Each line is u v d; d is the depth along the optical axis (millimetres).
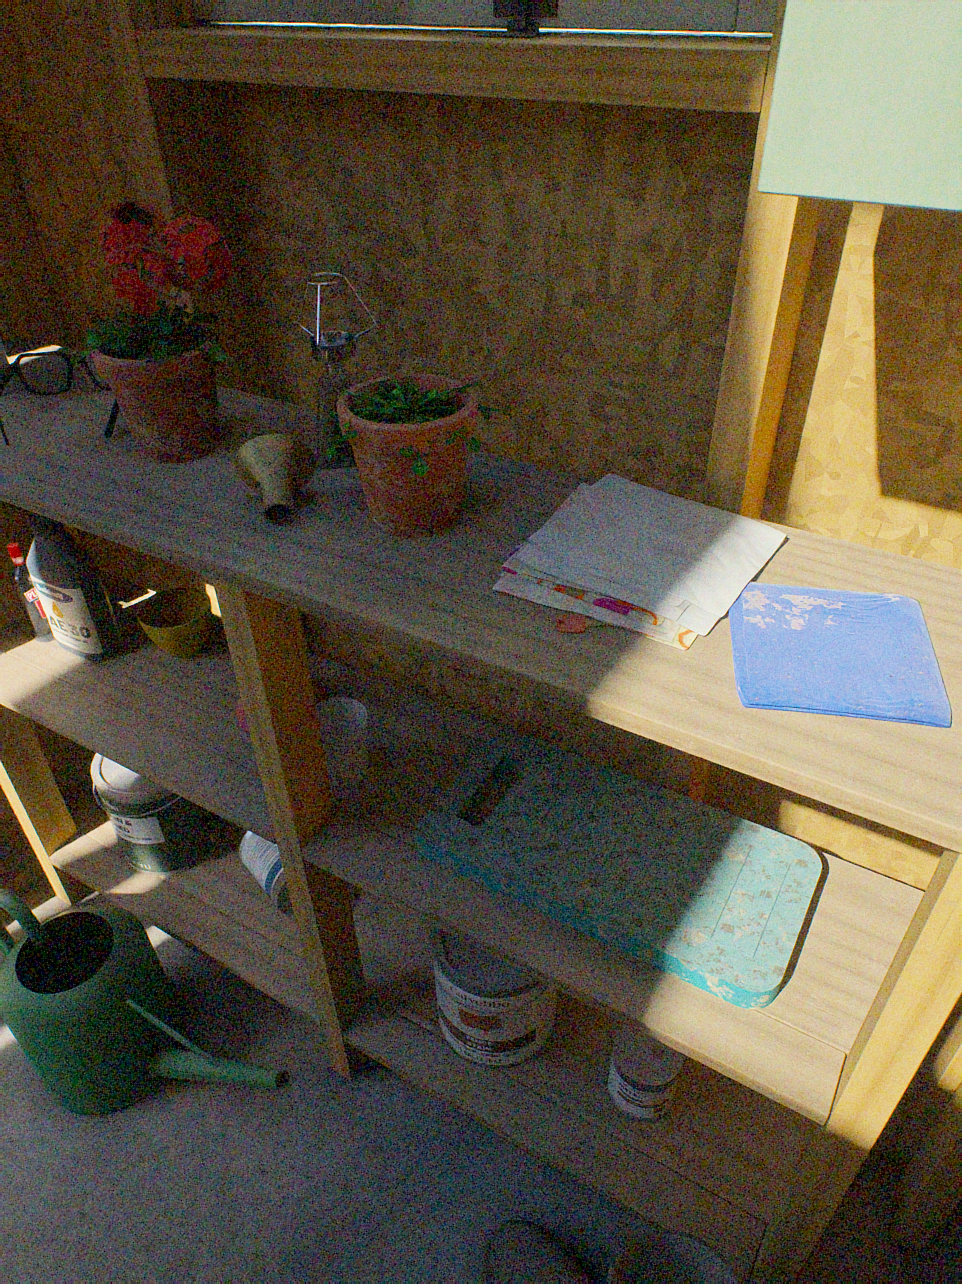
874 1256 1143
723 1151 1117
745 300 708
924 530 823
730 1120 1146
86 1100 1269
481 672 660
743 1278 1015
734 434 773
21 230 1204
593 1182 1091
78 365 1132
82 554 1193
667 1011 839
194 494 857
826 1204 839
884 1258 1141
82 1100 1269
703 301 813
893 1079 690
